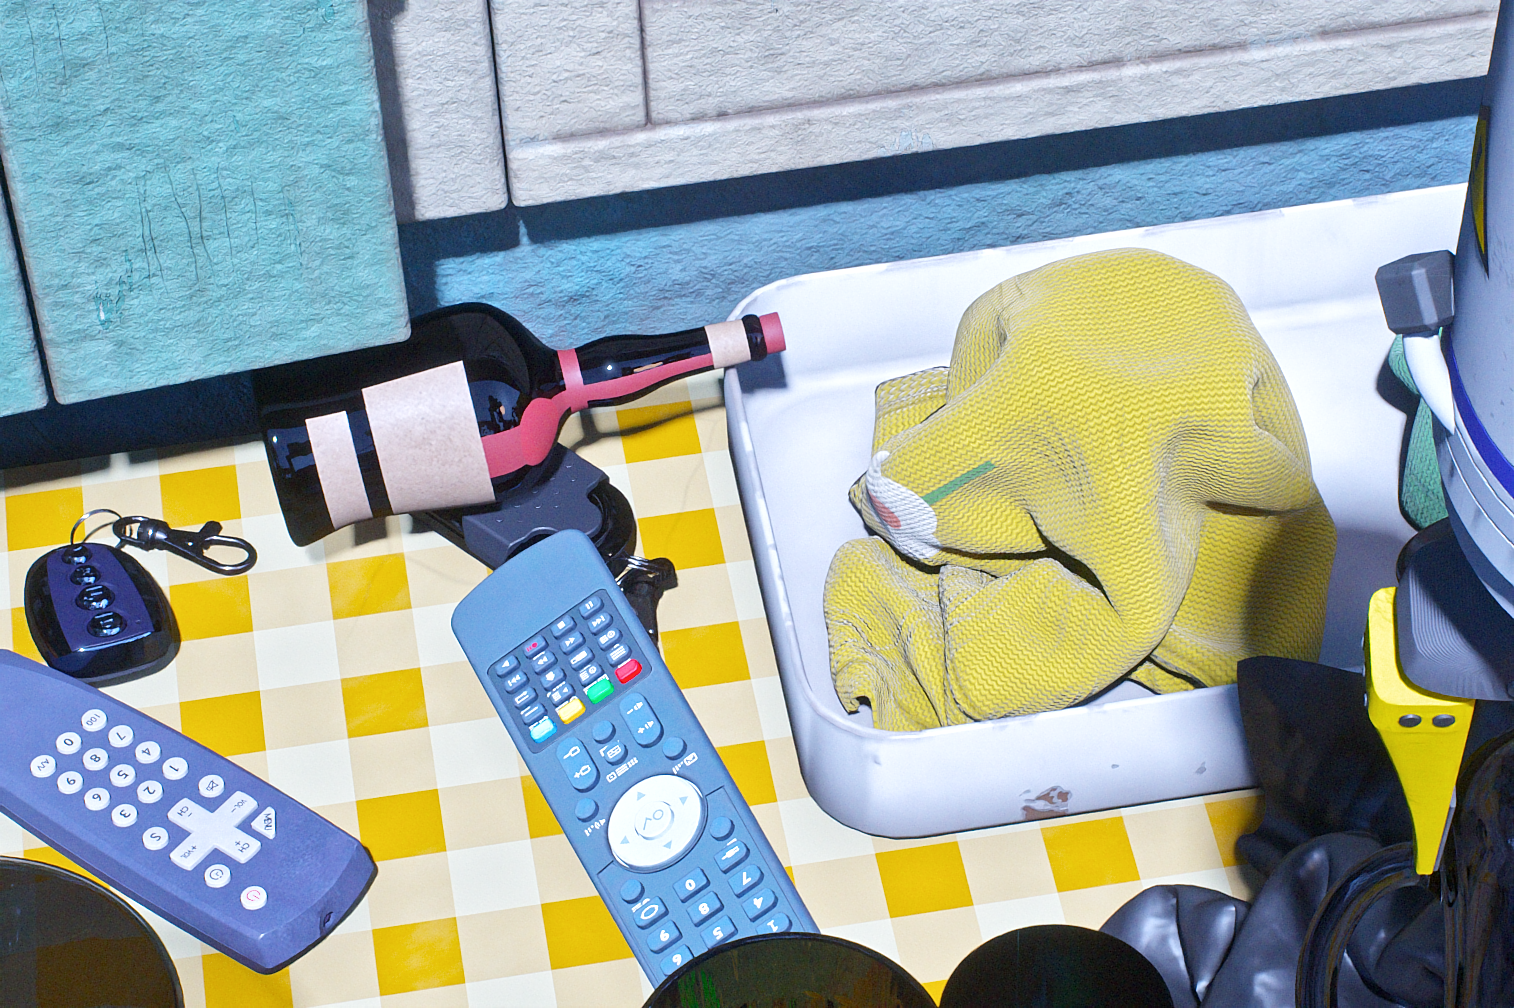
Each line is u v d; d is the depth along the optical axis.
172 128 1.188
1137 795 1.239
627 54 1.278
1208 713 1.218
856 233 1.383
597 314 1.390
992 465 1.238
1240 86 1.324
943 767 1.215
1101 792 1.236
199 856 1.218
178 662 1.301
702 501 1.342
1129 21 1.303
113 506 1.349
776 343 1.302
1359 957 1.107
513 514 1.313
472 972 1.213
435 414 1.270
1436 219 1.367
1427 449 1.295
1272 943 1.111
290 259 1.233
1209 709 1.217
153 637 1.278
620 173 1.307
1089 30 1.303
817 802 1.245
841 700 1.267
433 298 1.373
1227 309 1.239
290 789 1.264
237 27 1.168
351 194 1.221
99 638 1.273
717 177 1.315
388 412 1.271
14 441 1.388
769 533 1.262
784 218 1.373
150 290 1.228
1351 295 1.386
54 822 1.233
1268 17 1.311
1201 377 1.220
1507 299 0.667
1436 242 1.375
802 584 1.311
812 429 1.358
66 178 1.192
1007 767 1.220
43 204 1.196
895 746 1.206
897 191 1.373
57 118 1.176
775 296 1.341
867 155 1.319
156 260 1.221
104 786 1.239
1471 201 0.676
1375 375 1.367
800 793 1.256
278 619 1.312
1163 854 1.235
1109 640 1.235
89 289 1.223
